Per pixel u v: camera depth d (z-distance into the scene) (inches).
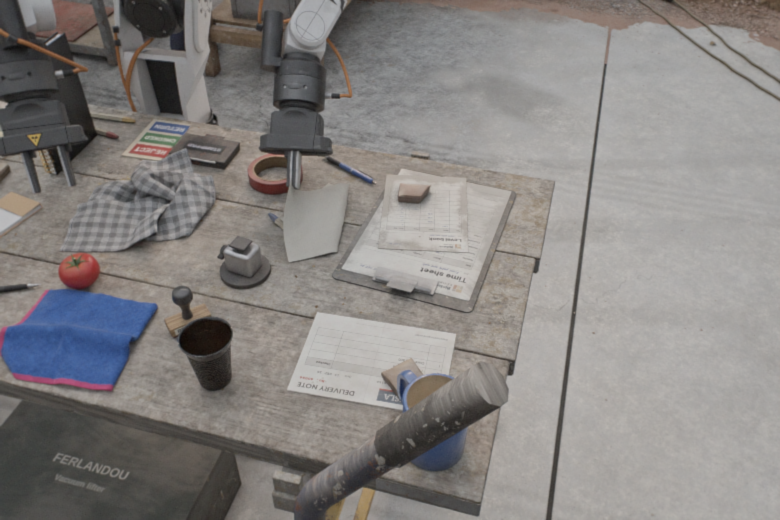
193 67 57.36
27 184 51.89
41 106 41.07
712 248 94.07
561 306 86.06
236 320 42.13
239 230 48.24
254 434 36.33
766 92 124.45
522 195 51.33
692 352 80.87
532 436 72.49
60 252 46.48
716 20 145.77
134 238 46.63
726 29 142.97
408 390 33.90
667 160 109.05
